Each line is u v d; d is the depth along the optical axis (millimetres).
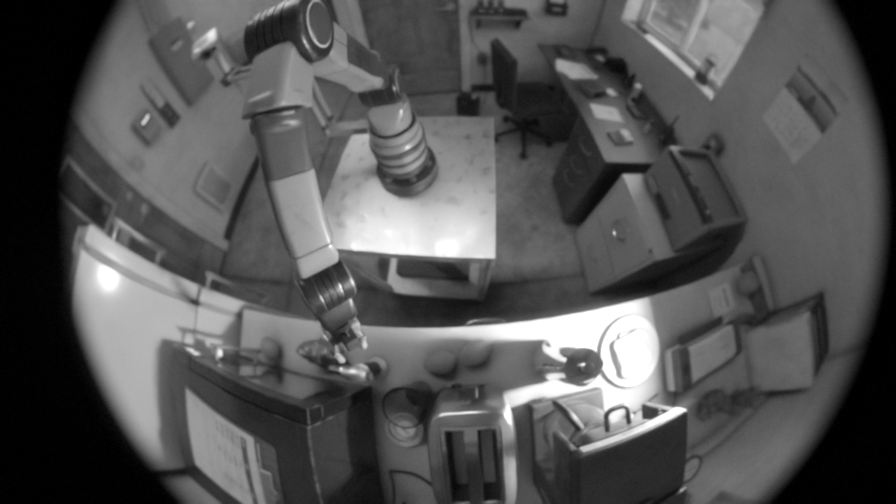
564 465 205
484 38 1976
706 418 347
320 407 260
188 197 1106
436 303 1442
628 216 1040
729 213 703
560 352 402
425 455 389
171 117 806
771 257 552
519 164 1995
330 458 220
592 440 222
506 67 1340
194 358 220
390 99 502
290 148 170
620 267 1109
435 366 467
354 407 360
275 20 128
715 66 791
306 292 200
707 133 938
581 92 1361
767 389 265
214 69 1176
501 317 1400
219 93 1325
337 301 227
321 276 217
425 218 714
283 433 197
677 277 1243
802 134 340
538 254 1605
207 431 139
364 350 524
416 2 1598
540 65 2251
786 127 421
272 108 147
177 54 660
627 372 454
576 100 1310
